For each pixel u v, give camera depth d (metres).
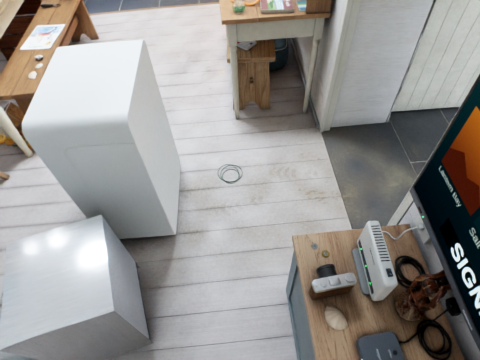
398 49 1.871
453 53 2.017
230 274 1.717
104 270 1.172
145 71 1.437
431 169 0.842
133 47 1.394
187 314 1.608
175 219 1.849
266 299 1.640
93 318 1.088
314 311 1.007
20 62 2.096
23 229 1.894
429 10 1.698
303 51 2.546
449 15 1.812
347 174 2.075
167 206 1.672
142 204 1.542
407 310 0.951
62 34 2.303
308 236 1.152
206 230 1.868
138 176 1.375
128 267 1.488
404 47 1.863
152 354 1.504
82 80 1.274
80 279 1.154
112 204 1.524
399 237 1.112
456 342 0.942
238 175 2.089
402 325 0.976
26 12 2.863
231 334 1.550
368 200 1.962
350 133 2.278
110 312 1.096
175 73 2.706
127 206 1.546
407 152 2.168
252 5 1.848
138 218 1.637
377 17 1.706
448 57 2.038
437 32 1.892
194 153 2.204
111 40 3.015
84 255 1.206
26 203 1.999
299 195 1.992
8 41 2.736
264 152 2.196
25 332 1.050
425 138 2.236
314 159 2.151
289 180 2.058
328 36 1.922
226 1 1.882
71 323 1.066
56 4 2.529
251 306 1.622
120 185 1.415
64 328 1.075
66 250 1.219
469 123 0.686
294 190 2.013
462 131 0.711
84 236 1.252
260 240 1.825
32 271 1.172
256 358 1.488
